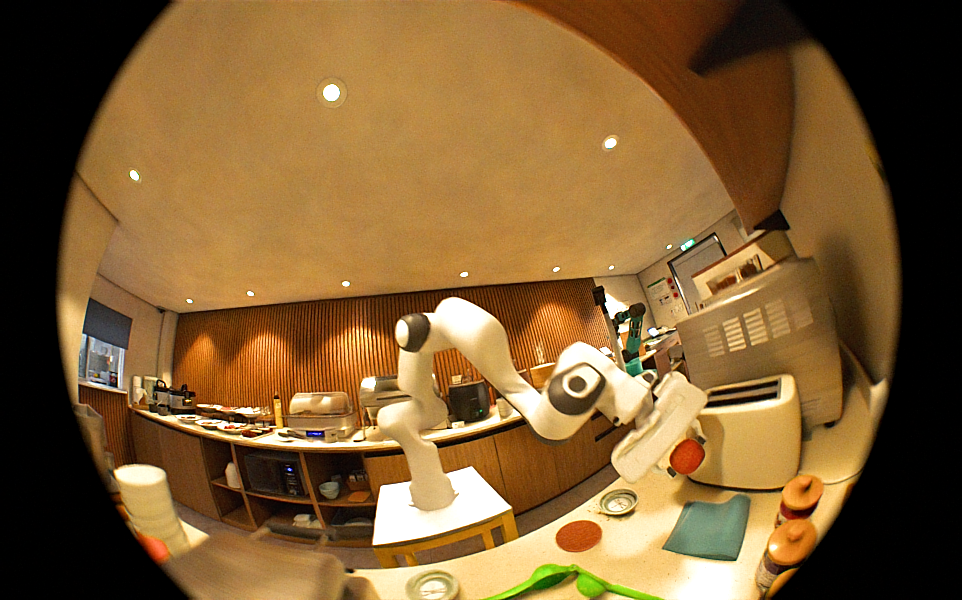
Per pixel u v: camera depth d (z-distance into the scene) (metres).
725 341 0.287
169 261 0.499
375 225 1.129
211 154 0.315
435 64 0.439
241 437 0.674
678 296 2.593
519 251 1.811
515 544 0.236
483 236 1.495
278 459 0.787
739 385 0.213
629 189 1.186
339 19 0.200
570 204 1.297
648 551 0.106
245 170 0.483
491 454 1.185
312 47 0.243
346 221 1.024
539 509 1.037
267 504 0.611
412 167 0.836
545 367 1.765
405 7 0.234
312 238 1.046
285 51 0.206
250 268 1.037
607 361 0.329
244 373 1.245
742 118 0.076
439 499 0.459
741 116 0.075
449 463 1.097
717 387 0.271
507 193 1.125
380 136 0.647
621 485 0.320
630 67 0.079
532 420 0.353
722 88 0.060
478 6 0.266
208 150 0.292
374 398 1.237
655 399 1.877
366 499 0.876
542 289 2.638
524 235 1.582
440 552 0.692
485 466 1.138
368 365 1.744
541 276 2.506
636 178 1.079
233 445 0.622
